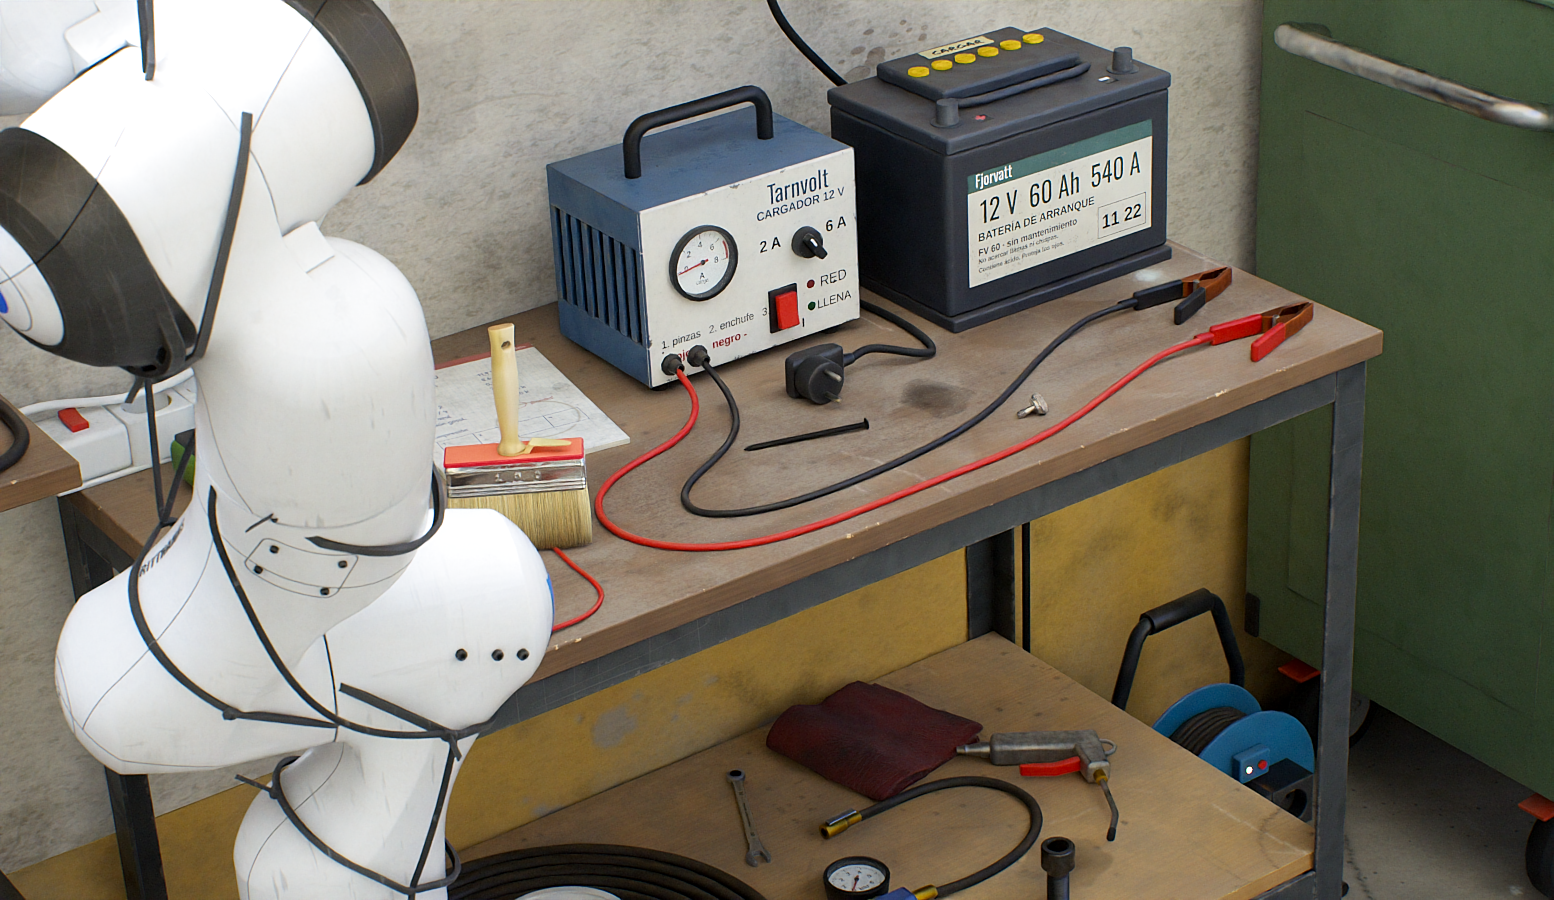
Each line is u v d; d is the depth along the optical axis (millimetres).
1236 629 3274
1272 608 3176
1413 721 3040
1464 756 3269
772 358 2447
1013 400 2354
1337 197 2900
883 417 2338
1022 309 2507
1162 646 3211
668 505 2222
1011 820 2728
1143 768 2795
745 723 2890
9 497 2001
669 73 2569
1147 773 2787
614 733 2795
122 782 2451
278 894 1544
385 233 2458
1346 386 2454
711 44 2584
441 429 2346
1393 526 2975
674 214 2331
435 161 2462
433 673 1503
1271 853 2661
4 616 2375
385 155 1320
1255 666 3315
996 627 3035
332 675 1486
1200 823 2709
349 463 1311
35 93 1290
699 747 2865
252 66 1266
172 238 1238
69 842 2486
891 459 2272
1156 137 2536
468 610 1504
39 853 2472
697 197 2338
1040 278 2514
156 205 1232
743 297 2400
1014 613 3005
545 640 1541
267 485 1321
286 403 1280
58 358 2324
